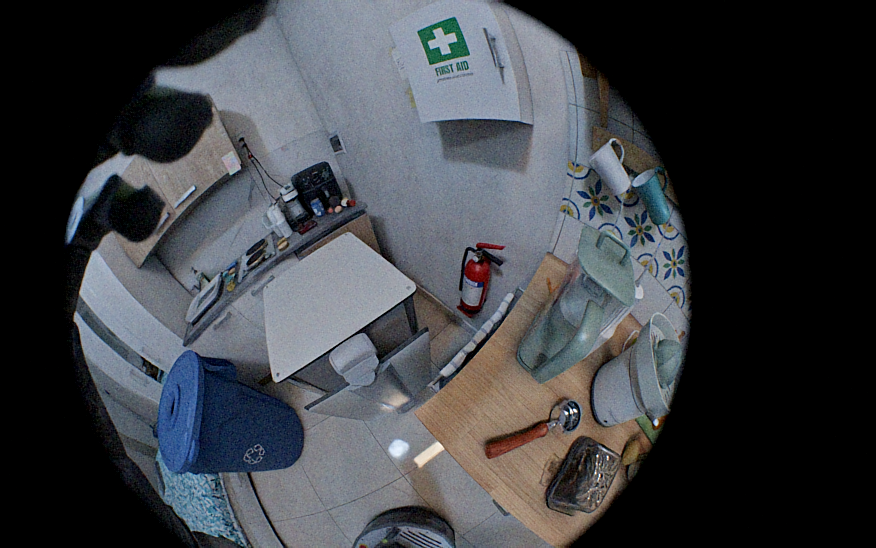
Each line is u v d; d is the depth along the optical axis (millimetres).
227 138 522
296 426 967
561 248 348
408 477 683
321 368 446
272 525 433
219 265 1103
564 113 109
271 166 971
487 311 878
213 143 487
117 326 305
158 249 680
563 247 339
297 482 735
